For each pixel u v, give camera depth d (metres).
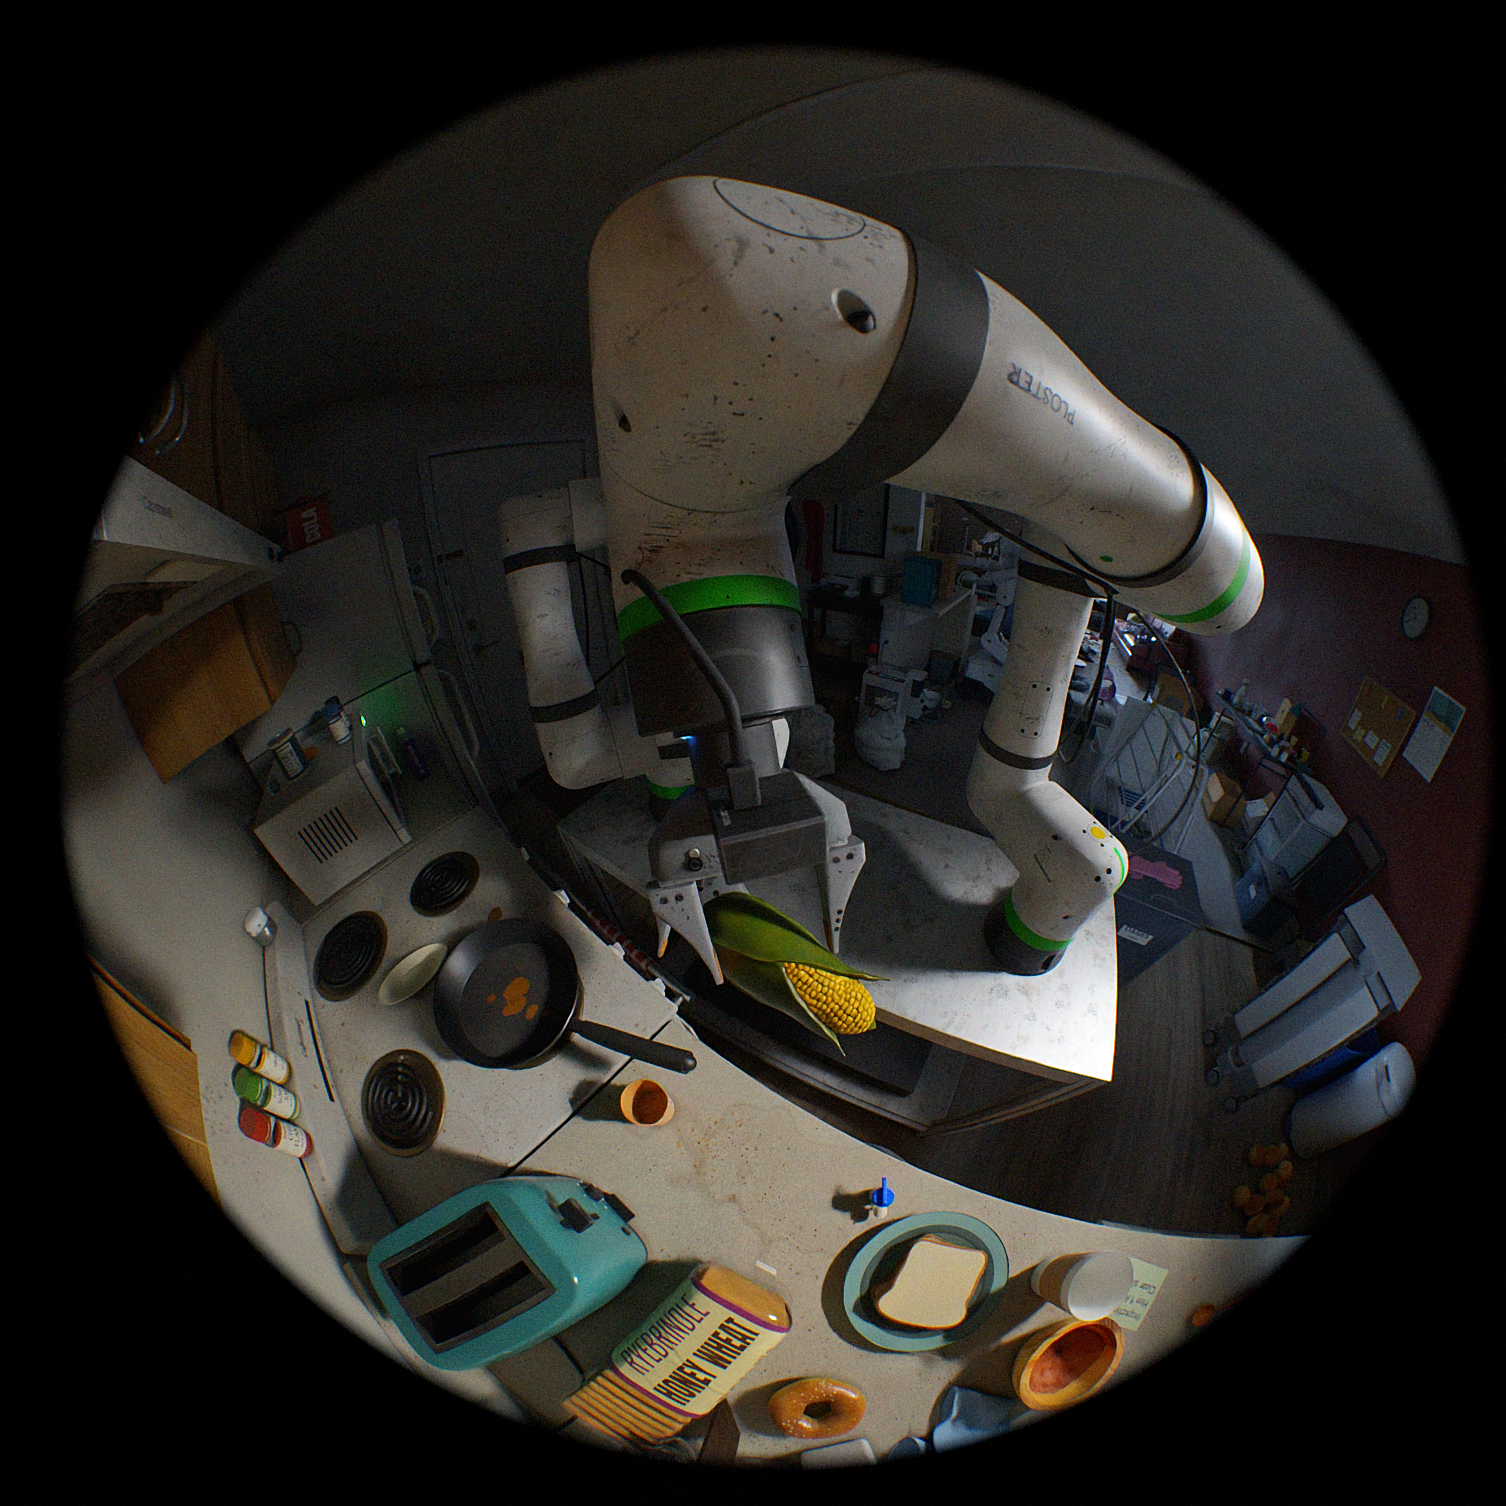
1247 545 0.140
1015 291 0.603
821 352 0.072
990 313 0.063
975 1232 0.223
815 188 0.294
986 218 0.318
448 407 1.090
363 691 0.812
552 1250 0.135
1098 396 0.088
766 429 0.099
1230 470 1.145
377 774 0.717
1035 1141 0.788
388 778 0.831
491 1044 0.408
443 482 1.282
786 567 0.194
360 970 0.439
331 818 0.539
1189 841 1.836
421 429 1.046
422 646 0.942
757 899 0.277
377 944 0.504
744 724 0.198
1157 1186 0.469
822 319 0.063
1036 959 0.493
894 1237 0.237
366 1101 0.263
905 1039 0.993
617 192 0.274
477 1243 0.135
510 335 0.828
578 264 0.530
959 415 0.090
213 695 0.260
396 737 0.905
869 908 0.639
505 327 0.757
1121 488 0.117
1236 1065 0.612
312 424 0.593
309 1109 0.170
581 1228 0.171
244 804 0.473
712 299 0.056
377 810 0.637
